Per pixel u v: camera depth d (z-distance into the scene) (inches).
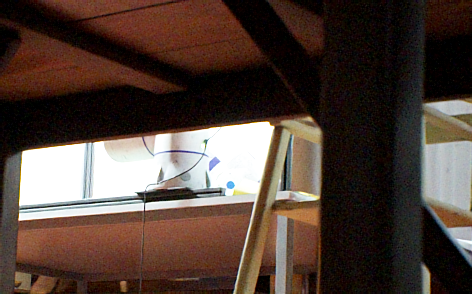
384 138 39.70
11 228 101.96
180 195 141.22
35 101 101.90
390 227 39.26
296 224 148.37
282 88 87.58
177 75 90.27
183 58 87.43
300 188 131.77
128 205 144.98
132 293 234.10
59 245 178.47
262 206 101.66
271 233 156.69
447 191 158.16
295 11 72.18
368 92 40.24
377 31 40.40
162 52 86.21
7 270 101.29
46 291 241.66
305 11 72.15
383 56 40.17
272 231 154.94
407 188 40.23
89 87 96.60
